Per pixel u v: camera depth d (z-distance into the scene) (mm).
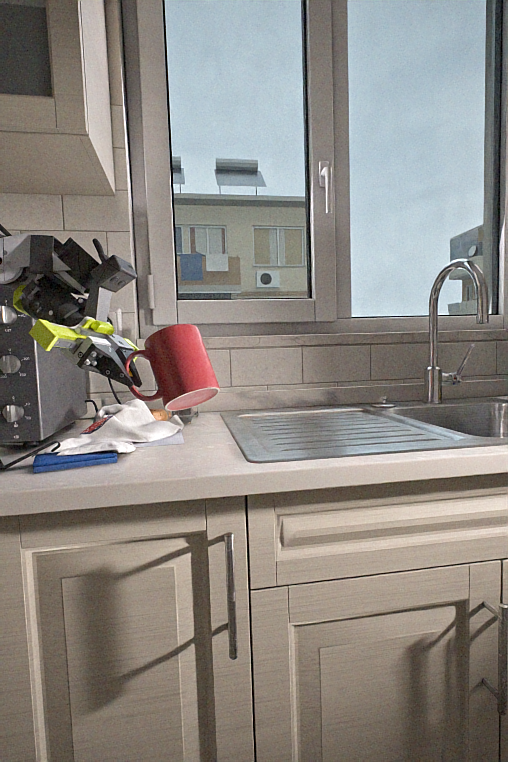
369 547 624
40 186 992
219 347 1142
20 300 583
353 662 632
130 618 573
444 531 649
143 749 589
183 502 572
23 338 703
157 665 584
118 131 1062
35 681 559
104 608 566
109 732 580
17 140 782
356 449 640
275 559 600
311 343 1183
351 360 1206
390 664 643
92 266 574
